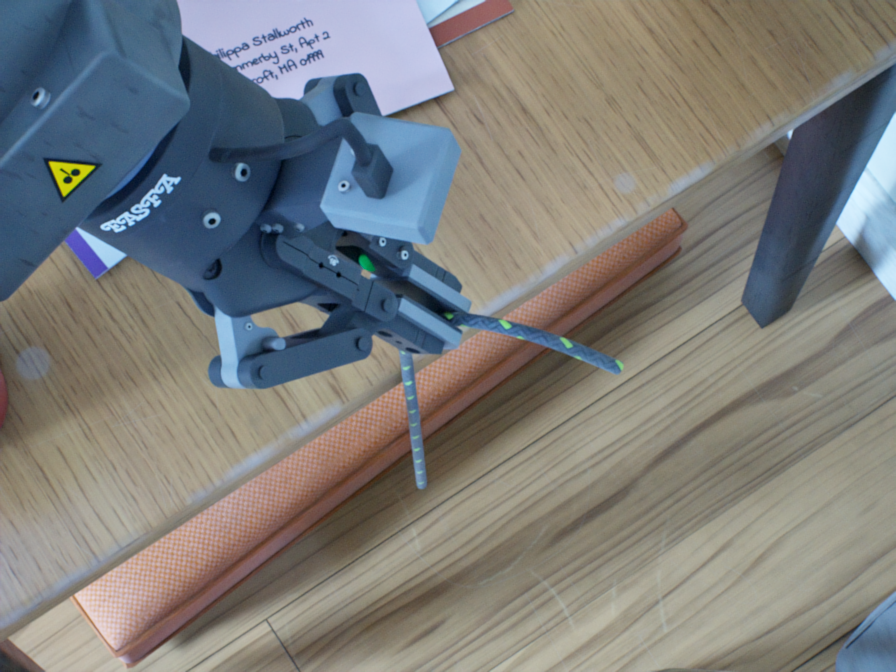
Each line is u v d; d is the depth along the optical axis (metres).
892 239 1.630
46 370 0.923
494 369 1.600
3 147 0.631
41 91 0.623
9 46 0.627
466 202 0.942
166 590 1.535
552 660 1.610
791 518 1.639
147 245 0.707
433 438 1.664
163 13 0.671
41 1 0.632
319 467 1.557
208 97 0.693
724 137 0.949
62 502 0.905
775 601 1.620
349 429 1.562
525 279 0.932
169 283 0.934
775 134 0.958
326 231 0.762
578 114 0.954
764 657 1.607
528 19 0.968
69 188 0.641
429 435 1.641
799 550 1.631
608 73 0.960
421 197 0.668
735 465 1.652
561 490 1.649
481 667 1.609
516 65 0.962
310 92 0.774
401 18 0.963
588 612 1.620
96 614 1.538
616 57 0.962
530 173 0.946
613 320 1.690
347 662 1.613
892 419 1.660
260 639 1.619
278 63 0.957
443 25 0.966
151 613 1.537
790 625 1.614
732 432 1.660
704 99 0.955
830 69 0.958
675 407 1.667
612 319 1.690
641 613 1.619
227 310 0.735
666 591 1.624
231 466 0.909
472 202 0.942
